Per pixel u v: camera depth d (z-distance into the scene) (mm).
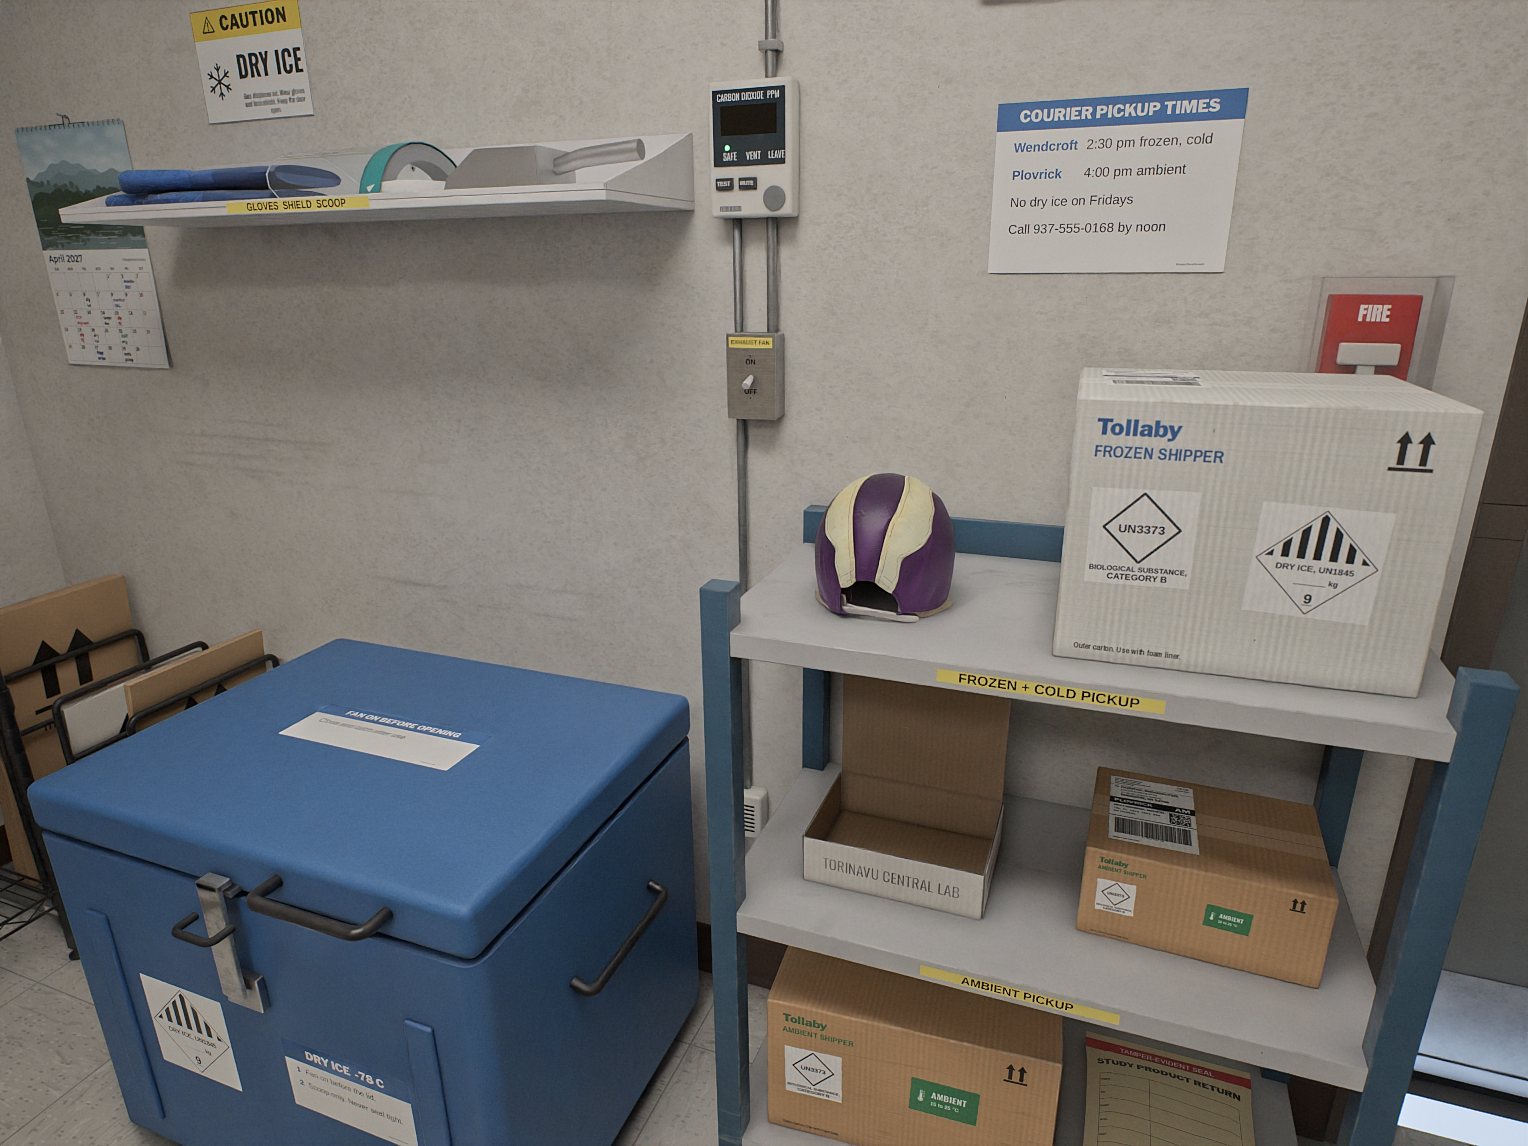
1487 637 1104
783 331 1317
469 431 1569
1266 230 1071
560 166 1207
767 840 1290
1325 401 827
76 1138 1404
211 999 1180
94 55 1617
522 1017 1068
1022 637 1005
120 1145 1393
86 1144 1394
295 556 1813
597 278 1397
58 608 1853
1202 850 1062
